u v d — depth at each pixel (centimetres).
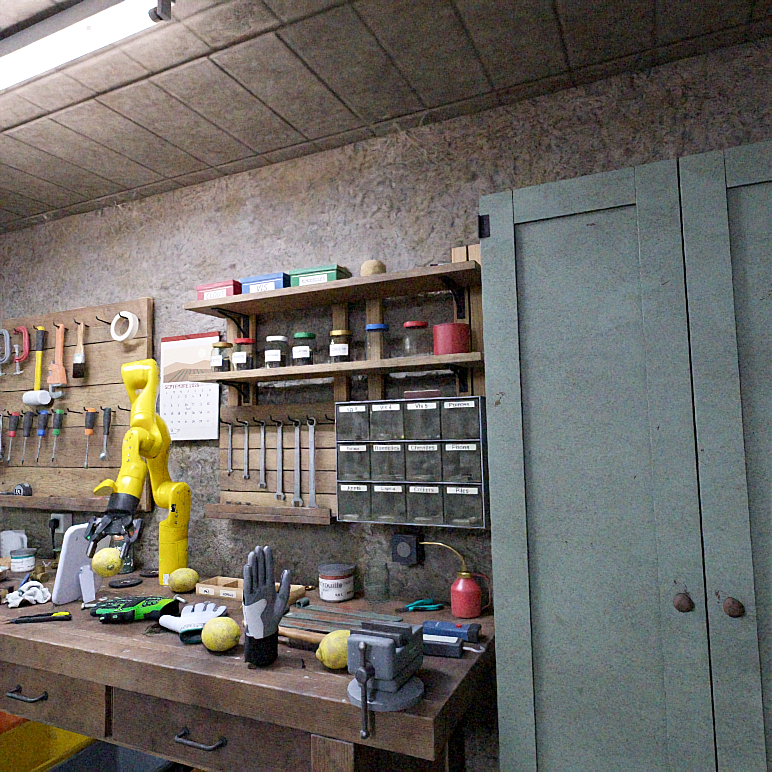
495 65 149.3
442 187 174.1
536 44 141.4
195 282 213.4
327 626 144.9
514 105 166.9
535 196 121.9
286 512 173.9
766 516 102.2
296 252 195.2
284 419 186.9
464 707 114.0
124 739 129.2
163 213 222.6
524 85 158.4
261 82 154.2
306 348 172.4
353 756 104.5
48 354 237.6
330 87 157.2
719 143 143.8
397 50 142.4
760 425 103.3
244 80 153.1
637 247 113.7
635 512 111.0
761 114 140.3
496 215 125.2
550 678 115.8
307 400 190.3
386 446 156.0
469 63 148.2
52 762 169.3
